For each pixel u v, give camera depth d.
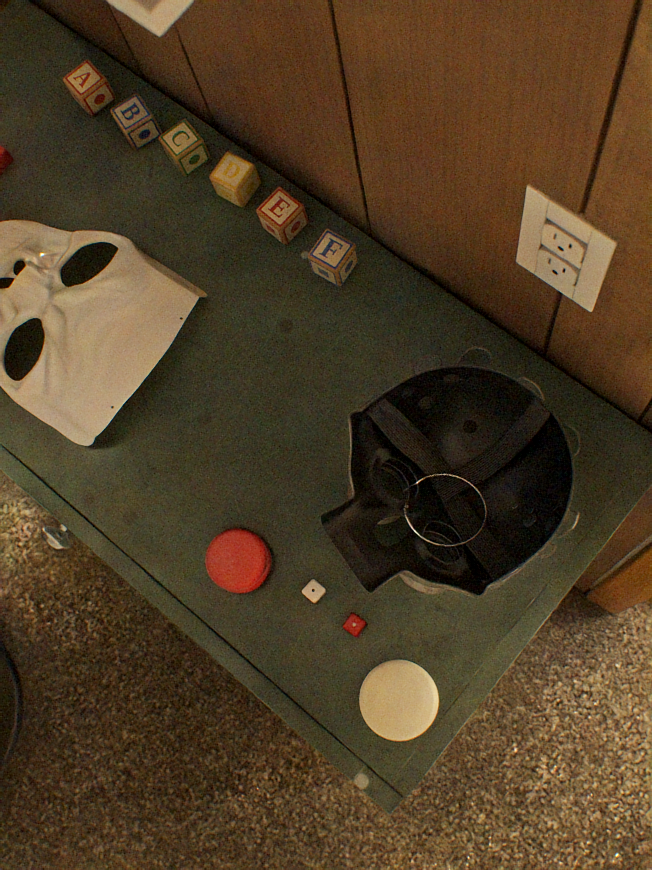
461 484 0.831
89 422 0.866
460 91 0.594
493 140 0.616
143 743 1.660
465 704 0.798
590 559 0.816
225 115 0.922
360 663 0.817
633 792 1.545
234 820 1.609
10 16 1.036
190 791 1.630
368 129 0.730
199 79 0.890
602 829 1.536
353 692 0.812
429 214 0.783
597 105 0.511
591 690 1.592
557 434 0.775
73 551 1.763
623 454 0.835
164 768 1.645
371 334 0.892
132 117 0.944
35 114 1.000
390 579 0.767
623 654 1.600
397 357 0.883
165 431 0.893
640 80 0.471
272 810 1.606
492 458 0.823
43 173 0.980
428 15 0.550
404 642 0.817
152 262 0.919
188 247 0.938
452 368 0.785
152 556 0.864
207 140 0.966
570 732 1.579
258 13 0.695
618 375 0.790
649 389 0.770
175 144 0.930
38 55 1.018
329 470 0.864
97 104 0.978
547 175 0.606
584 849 1.532
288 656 0.826
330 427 0.874
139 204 0.957
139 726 1.668
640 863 1.517
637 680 1.587
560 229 0.645
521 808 1.559
